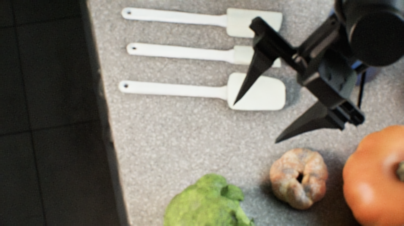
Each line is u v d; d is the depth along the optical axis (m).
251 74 1.051
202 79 1.487
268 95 1.474
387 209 1.346
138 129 1.444
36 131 2.381
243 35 1.516
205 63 1.498
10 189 2.316
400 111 1.505
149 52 1.485
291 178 1.414
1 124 2.377
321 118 1.050
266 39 1.024
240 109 1.475
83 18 2.301
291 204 1.411
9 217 2.289
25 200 2.310
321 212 1.426
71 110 2.413
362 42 0.949
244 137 1.458
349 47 1.014
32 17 2.499
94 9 1.512
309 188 1.408
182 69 1.490
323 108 1.067
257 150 1.453
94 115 2.415
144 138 1.439
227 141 1.453
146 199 1.403
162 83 1.477
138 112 1.454
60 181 2.339
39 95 2.418
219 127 1.460
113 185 2.170
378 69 1.472
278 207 1.422
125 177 1.413
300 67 1.041
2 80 2.422
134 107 1.456
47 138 2.377
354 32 0.945
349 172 1.394
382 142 1.382
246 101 1.464
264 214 1.415
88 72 2.458
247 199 1.421
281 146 1.460
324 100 0.967
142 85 1.463
